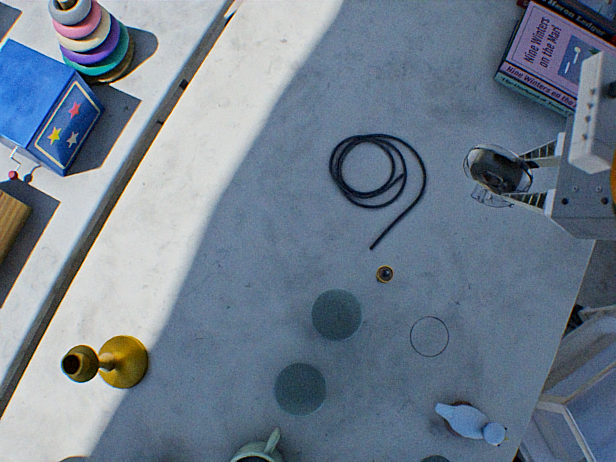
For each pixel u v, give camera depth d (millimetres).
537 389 792
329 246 834
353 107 890
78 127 819
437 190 861
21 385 768
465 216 853
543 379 796
